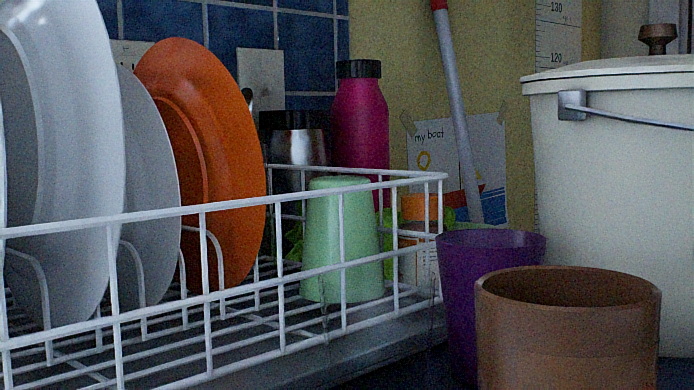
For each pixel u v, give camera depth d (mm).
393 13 1017
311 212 542
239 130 481
